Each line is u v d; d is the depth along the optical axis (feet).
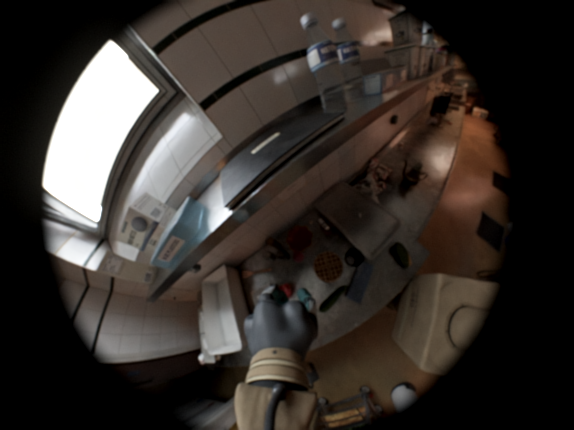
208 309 1.992
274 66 0.739
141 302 1.779
